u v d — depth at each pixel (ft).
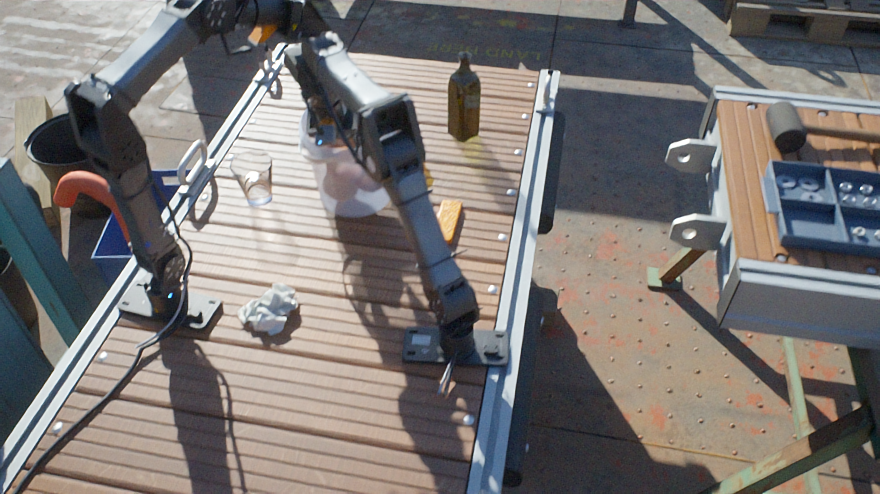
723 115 5.001
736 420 6.073
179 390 3.998
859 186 4.437
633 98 9.469
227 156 5.467
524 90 6.080
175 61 3.616
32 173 7.991
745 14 10.322
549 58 10.191
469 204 5.068
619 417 6.101
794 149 4.650
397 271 4.628
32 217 5.048
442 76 6.242
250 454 3.717
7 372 4.527
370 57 6.473
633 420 6.079
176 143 8.851
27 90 9.703
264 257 4.716
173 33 3.515
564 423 6.064
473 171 5.326
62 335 5.866
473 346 4.149
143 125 9.118
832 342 4.121
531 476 5.730
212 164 5.360
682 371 6.426
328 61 3.880
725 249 4.464
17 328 4.562
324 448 3.738
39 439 3.793
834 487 5.646
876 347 4.079
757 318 4.127
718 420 6.074
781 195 4.383
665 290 7.103
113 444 3.763
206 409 3.909
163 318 4.311
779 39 10.484
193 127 9.079
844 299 3.867
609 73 9.902
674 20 10.941
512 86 6.124
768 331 4.161
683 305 6.967
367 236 4.848
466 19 11.004
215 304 4.385
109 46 10.507
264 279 4.578
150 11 11.256
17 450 3.782
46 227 5.205
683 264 6.905
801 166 4.476
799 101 5.174
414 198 3.734
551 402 6.209
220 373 4.073
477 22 10.936
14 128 9.092
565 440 5.951
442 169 5.345
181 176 5.027
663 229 7.716
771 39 10.519
